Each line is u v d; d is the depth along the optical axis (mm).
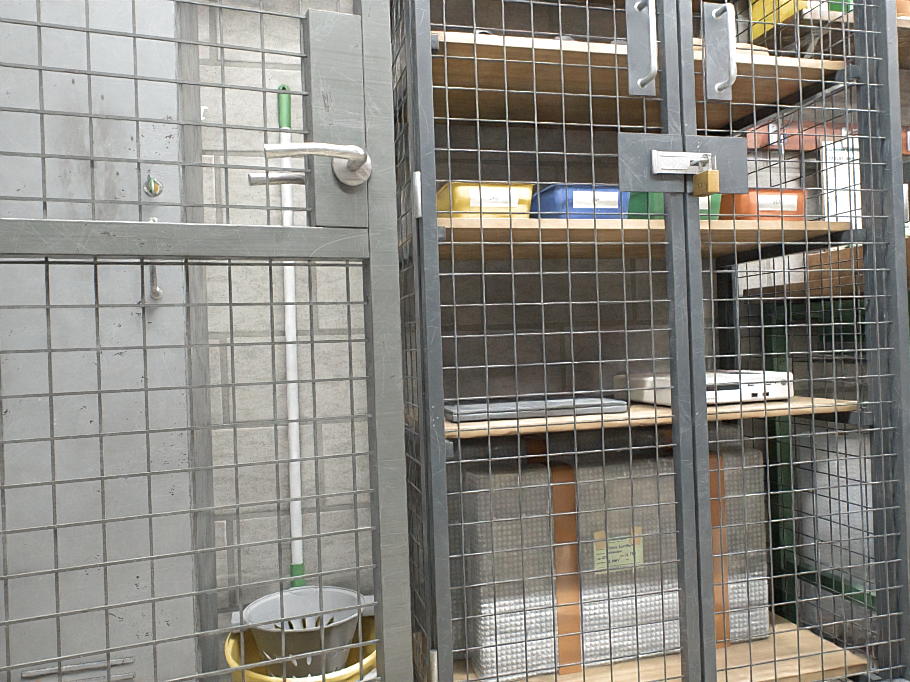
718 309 1904
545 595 1449
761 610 1583
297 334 1644
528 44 1290
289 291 1589
